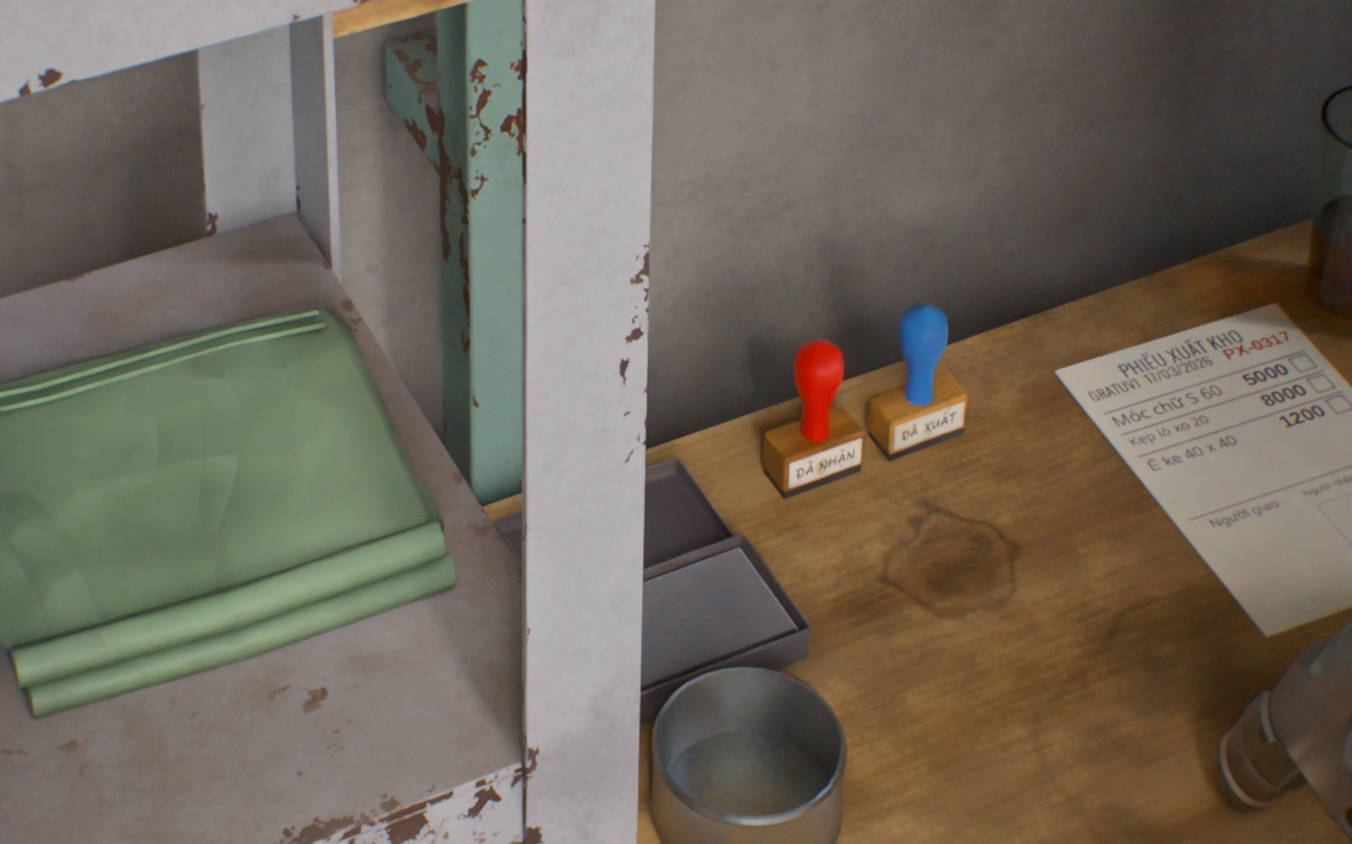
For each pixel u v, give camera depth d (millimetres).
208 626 1196
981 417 1644
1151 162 1921
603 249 1079
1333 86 1972
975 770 1445
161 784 1165
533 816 1187
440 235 1569
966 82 1815
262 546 1228
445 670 1216
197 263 1414
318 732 1188
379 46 1603
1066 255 1921
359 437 1279
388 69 1603
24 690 1199
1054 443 1630
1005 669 1498
